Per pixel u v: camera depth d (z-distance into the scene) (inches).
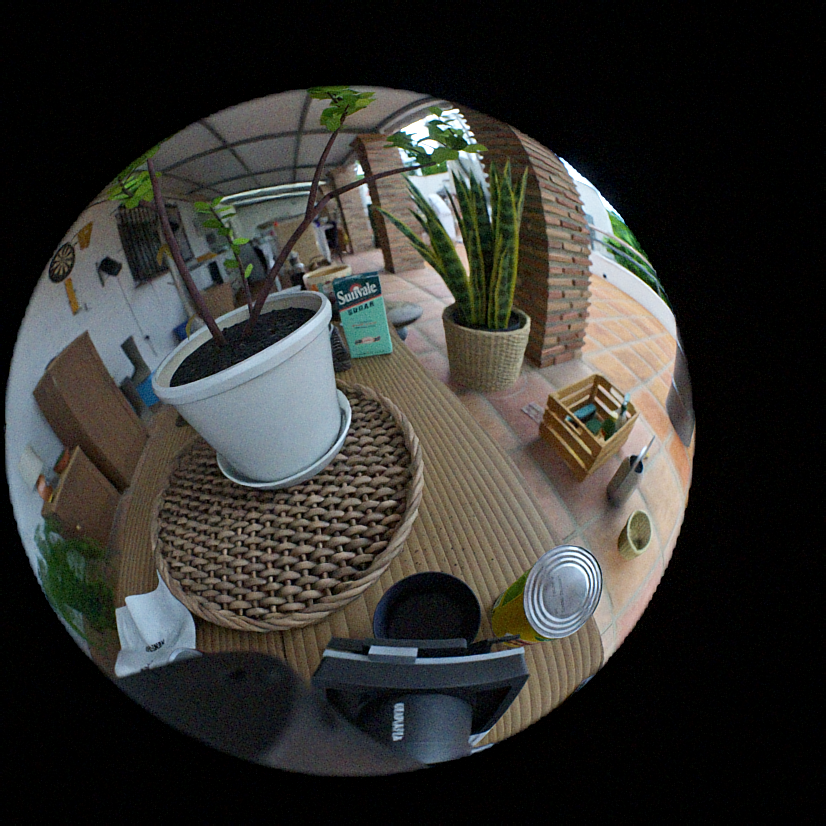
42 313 27.45
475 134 23.71
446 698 2.71
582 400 37.08
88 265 46.64
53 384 29.73
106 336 64.06
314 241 103.54
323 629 9.40
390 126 57.92
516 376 47.37
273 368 9.64
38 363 30.43
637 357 44.18
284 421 11.46
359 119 54.96
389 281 111.53
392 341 24.58
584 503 27.91
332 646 4.46
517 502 11.38
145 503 16.73
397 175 86.05
